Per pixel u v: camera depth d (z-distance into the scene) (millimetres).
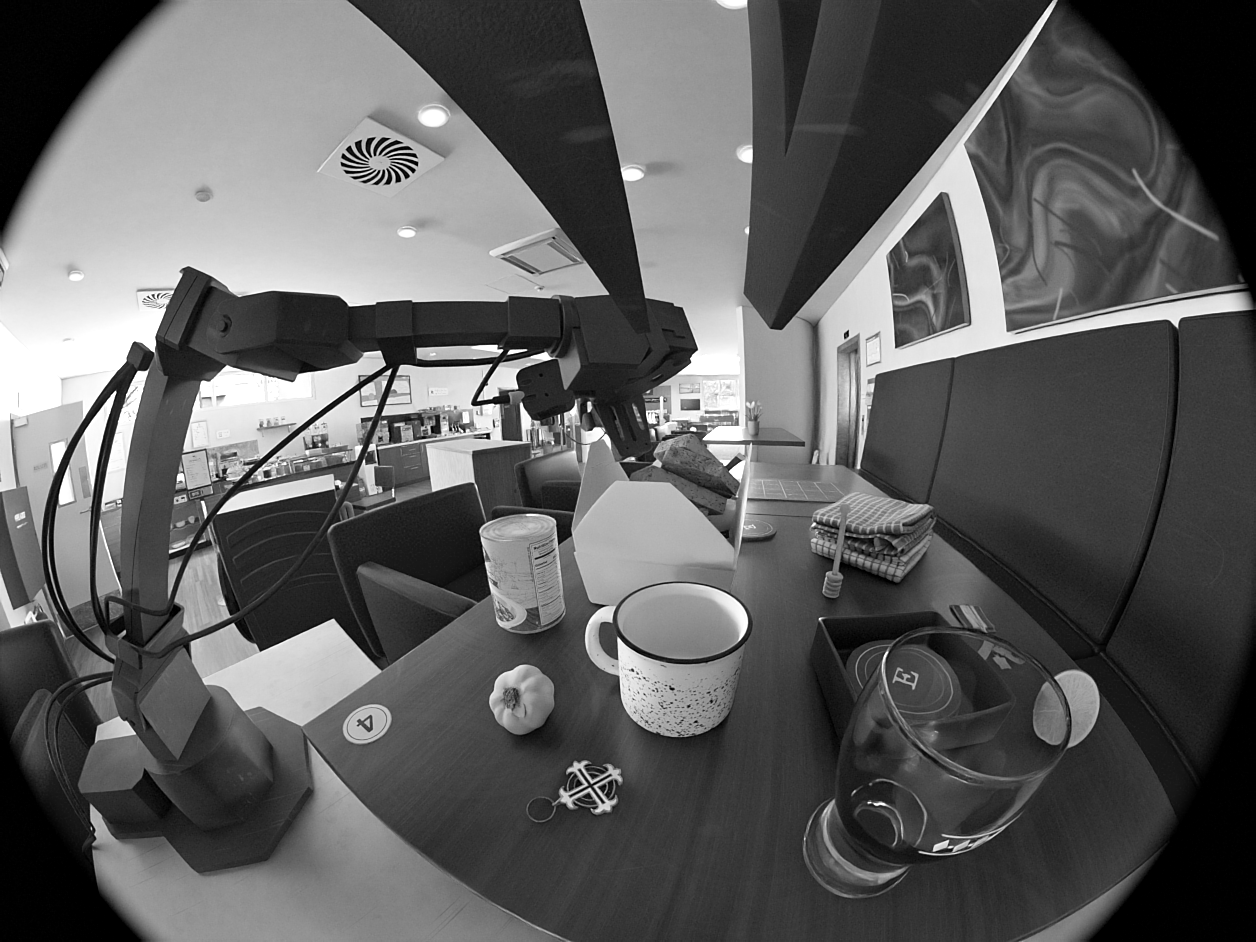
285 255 1530
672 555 300
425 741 172
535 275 3036
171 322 68
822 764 143
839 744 154
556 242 2377
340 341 138
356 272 2218
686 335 257
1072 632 351
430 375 7184
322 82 440
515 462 2134
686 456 378
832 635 236
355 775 131
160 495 100
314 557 1232
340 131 747
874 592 317
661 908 78
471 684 233
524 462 1214
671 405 15840
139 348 57
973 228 845
